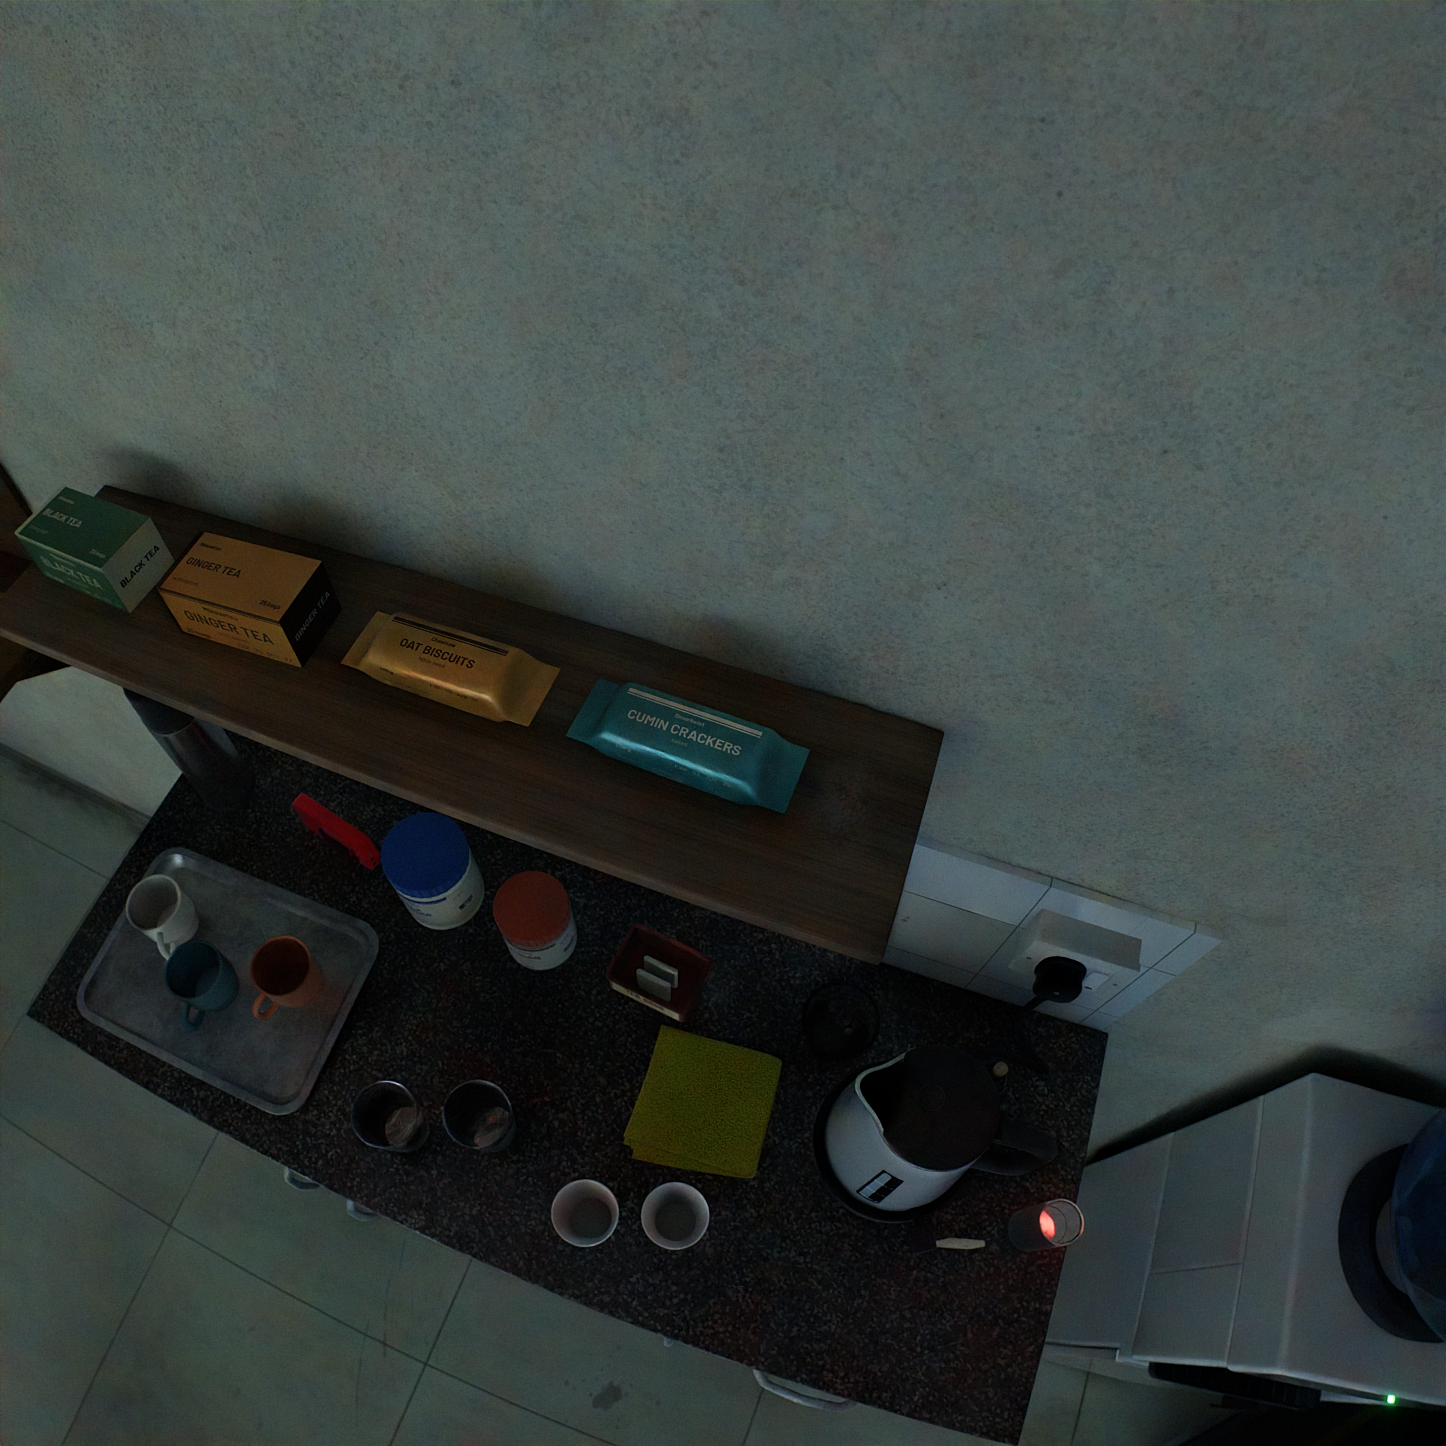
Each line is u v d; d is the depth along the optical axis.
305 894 1.132
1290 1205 0.840
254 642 0.735
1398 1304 0.733
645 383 0.558
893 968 1.104
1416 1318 0.722
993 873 0.856
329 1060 1.018
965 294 0.439
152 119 0.492
